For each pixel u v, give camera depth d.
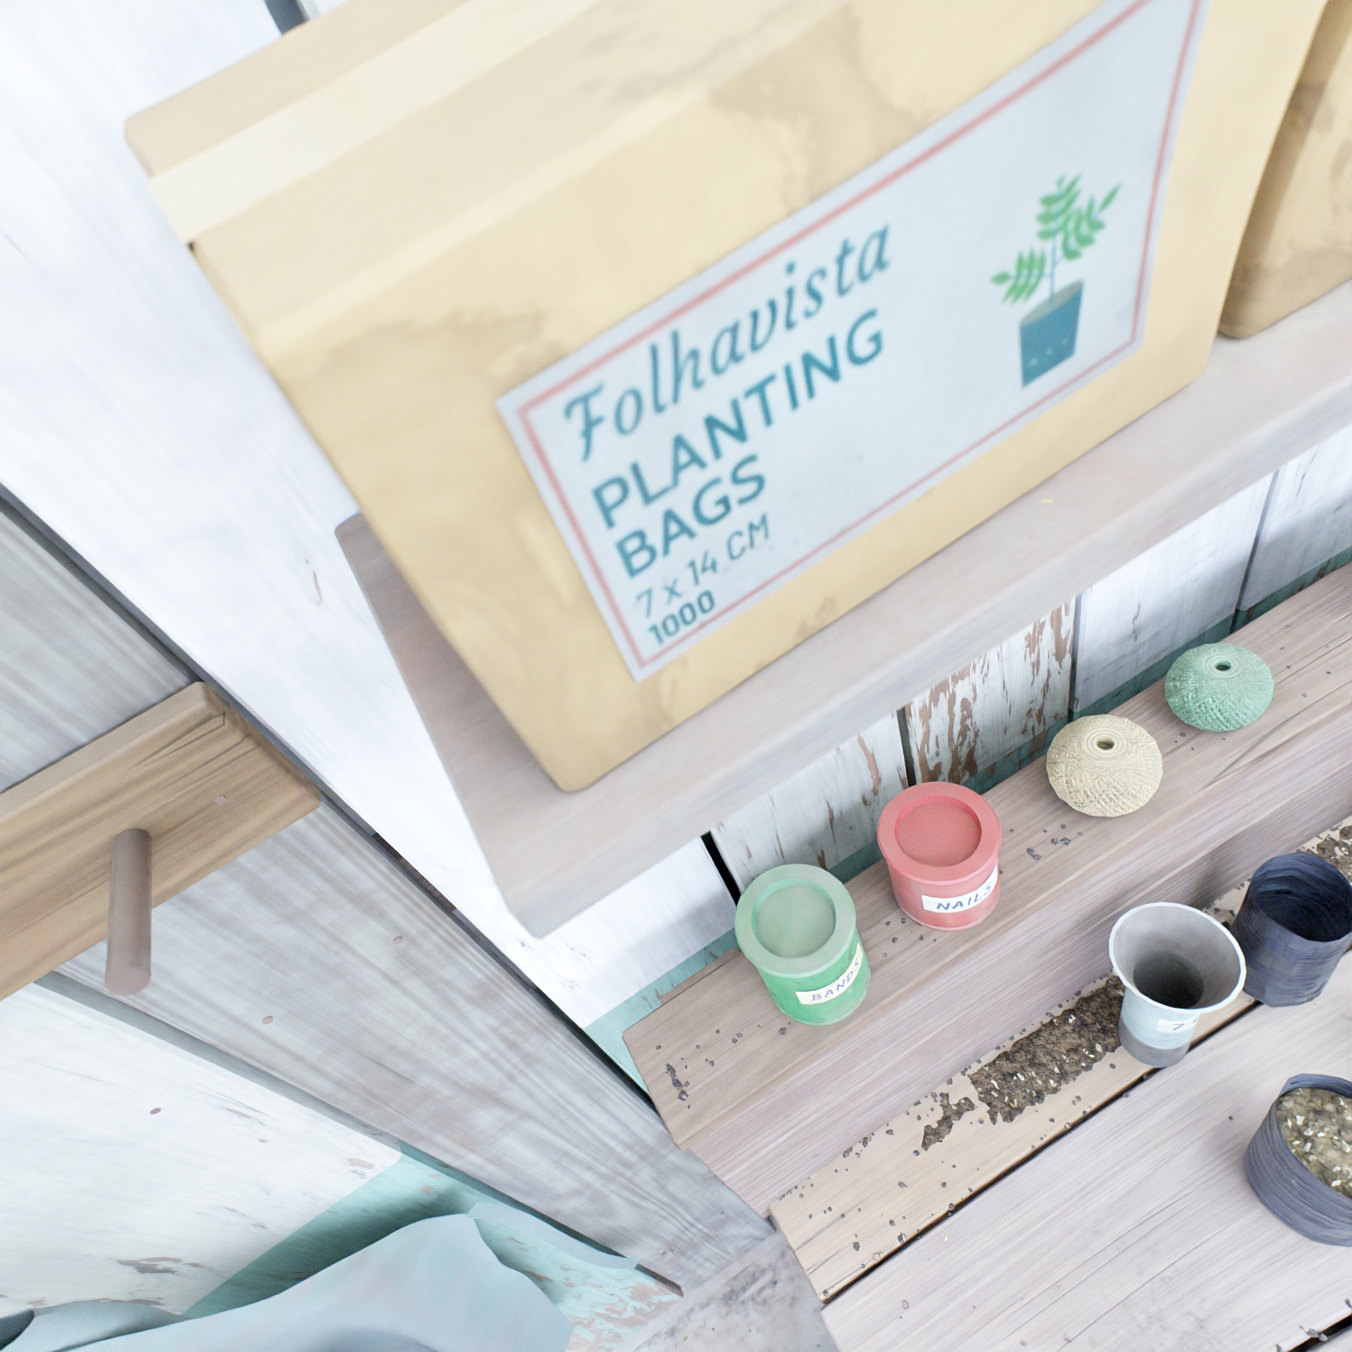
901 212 0.203
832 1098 0.720
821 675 0.272
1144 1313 0.707
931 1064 0.781
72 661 0.387
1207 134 0.235
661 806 0.261
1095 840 0.643
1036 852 0.650
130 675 0.402
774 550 0.246
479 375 0.180
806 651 0.279
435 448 0.185
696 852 0.688
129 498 0.358
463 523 0.197
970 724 0.753
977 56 0.193
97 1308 0.590
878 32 0.180
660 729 0.271
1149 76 0.215
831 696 0.266
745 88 0.174
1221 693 0.631
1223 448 0.278
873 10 0.178
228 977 0.543
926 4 0.182
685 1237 1.233
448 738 0.302
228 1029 0.571
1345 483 0.780
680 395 0.203
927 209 0.206
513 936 0.647
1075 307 0.247
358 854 0.530
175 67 0.293
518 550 0.208
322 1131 0.686
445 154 0.185
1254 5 0.221
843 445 0.236
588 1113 0.874
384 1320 0.789
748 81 0.173
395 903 0.570
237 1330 0.675
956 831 0.602
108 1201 0.619
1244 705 0.630
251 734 0.428
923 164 0.199
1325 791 0.792
